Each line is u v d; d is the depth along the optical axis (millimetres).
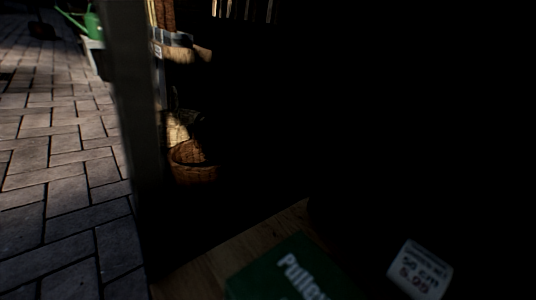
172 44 1005
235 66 974
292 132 774
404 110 485
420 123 466
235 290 306
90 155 974
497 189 398
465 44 393
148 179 288
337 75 499
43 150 956
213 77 1155
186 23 1290
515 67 356
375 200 579
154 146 273
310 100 684
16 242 601
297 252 376
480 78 386
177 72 1043
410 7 442
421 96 455
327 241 515
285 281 328
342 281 343
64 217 683
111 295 522
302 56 675
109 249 615
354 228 467
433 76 434
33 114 1219
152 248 347
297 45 682
